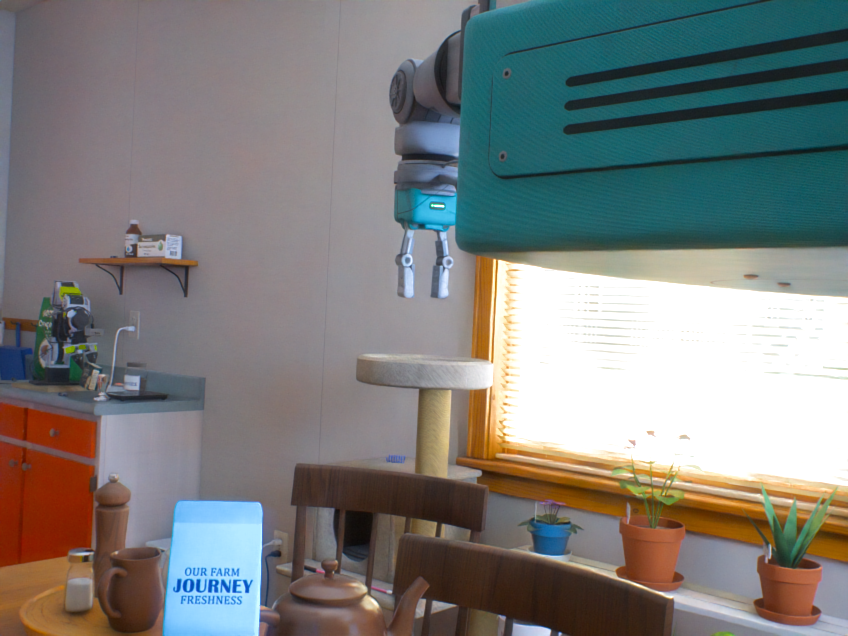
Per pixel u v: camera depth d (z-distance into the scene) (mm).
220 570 849
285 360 3250
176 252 3585
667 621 1094
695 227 286
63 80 4304
